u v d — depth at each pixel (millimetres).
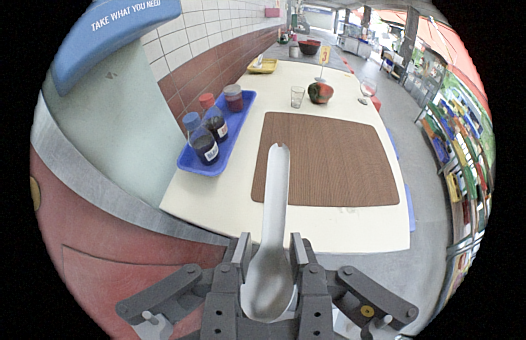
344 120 395
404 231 198
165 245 293
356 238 216
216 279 53
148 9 62
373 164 303
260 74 594
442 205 717
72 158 65
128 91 172
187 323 302
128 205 177
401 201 241
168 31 192
